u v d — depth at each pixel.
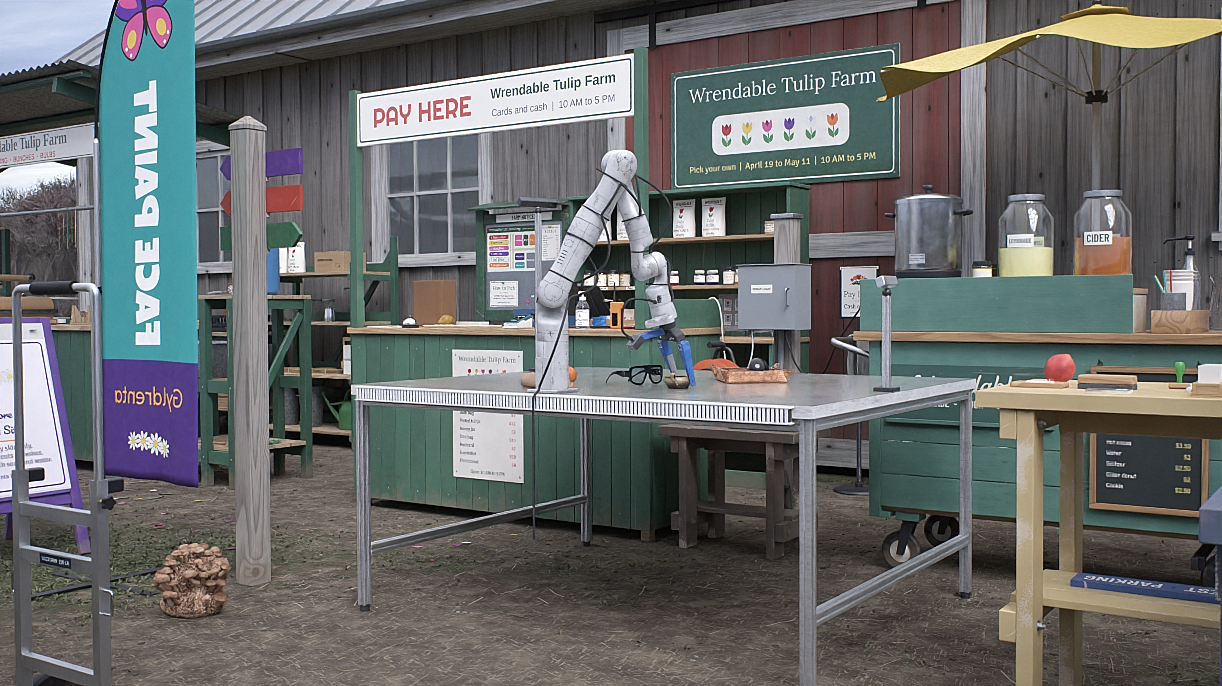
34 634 3.599
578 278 7.341
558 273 3.387
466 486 5.507
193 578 3.750
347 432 8.293
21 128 8.070
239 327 4.219
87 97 6.878
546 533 5.168
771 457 4.606
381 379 5.799
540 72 5.193
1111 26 5.165
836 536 5.068
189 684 3.112
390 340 5.758
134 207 4.091
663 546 4.875
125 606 3.933
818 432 4.727
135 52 4.068
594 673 3.188
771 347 6.300
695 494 4.890
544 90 5.183
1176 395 2.508
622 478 5.015
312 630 3.628
